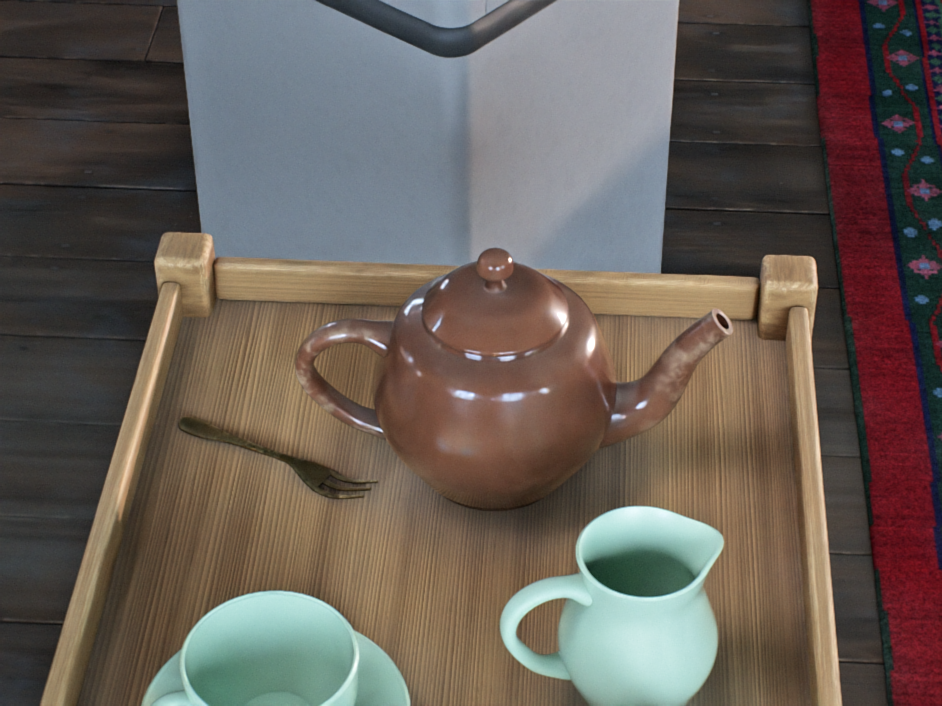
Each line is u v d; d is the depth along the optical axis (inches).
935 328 98.31
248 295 54.96
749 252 103.36
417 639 46.13
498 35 73.56
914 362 96.46
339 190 80.52
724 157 109.53
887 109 112.30
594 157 82.44
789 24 119.54
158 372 51.59
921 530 88.22
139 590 47.28
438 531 48.67
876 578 86.33
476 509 49.19
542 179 80.15
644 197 86.89
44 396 95.39
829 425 93.70
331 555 48.09
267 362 53.28
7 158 109.69
